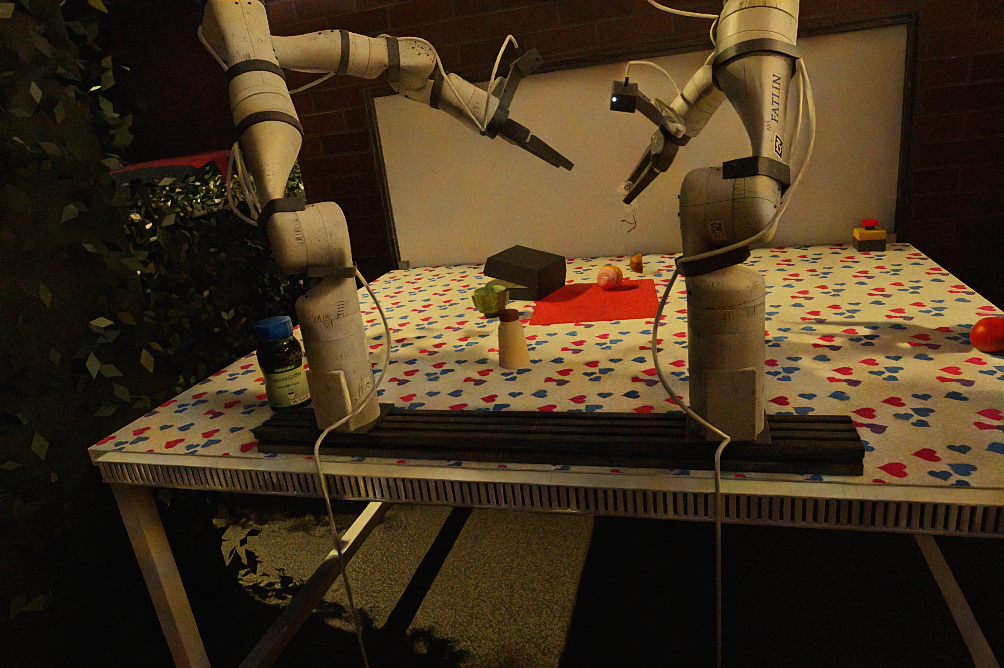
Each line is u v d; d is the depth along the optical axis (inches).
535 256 69.26
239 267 114.15
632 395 42.65
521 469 35.58
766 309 55.66
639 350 50.14
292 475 38.79
